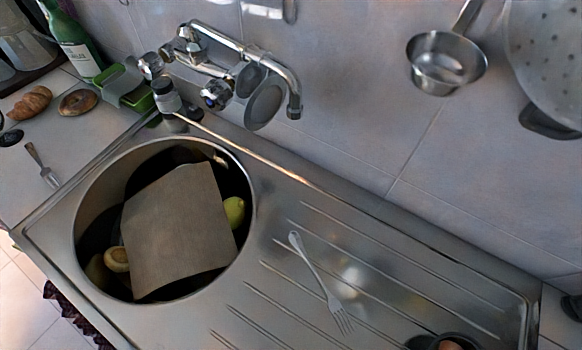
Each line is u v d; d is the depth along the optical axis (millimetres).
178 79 675
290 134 588
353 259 504
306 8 355
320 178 591
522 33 200
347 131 487
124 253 629
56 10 597
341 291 473
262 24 415
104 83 722
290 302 465
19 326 1164
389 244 518
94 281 499
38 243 519
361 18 325
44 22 897
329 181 587
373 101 408
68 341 1132
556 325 429
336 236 529
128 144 658
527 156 327
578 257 392
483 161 370
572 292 451
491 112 315
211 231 603
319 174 597
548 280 461
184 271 544
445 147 391
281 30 404
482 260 487
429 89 262
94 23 702
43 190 583
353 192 572
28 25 748
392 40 324
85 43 663
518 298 456
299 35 394
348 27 343
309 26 374
